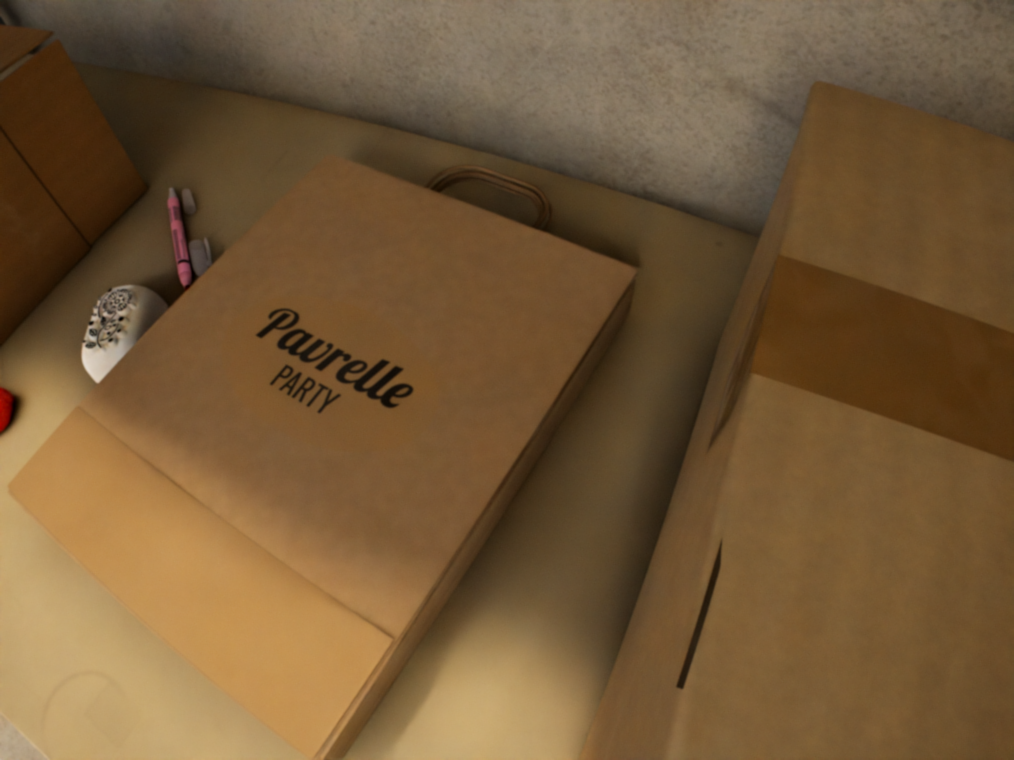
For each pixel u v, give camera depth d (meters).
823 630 0.135
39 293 0.471
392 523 0.318
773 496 0.152
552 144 0.530
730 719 0.129
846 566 0.142
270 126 0.571
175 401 0.364
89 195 0.481
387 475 0.332
